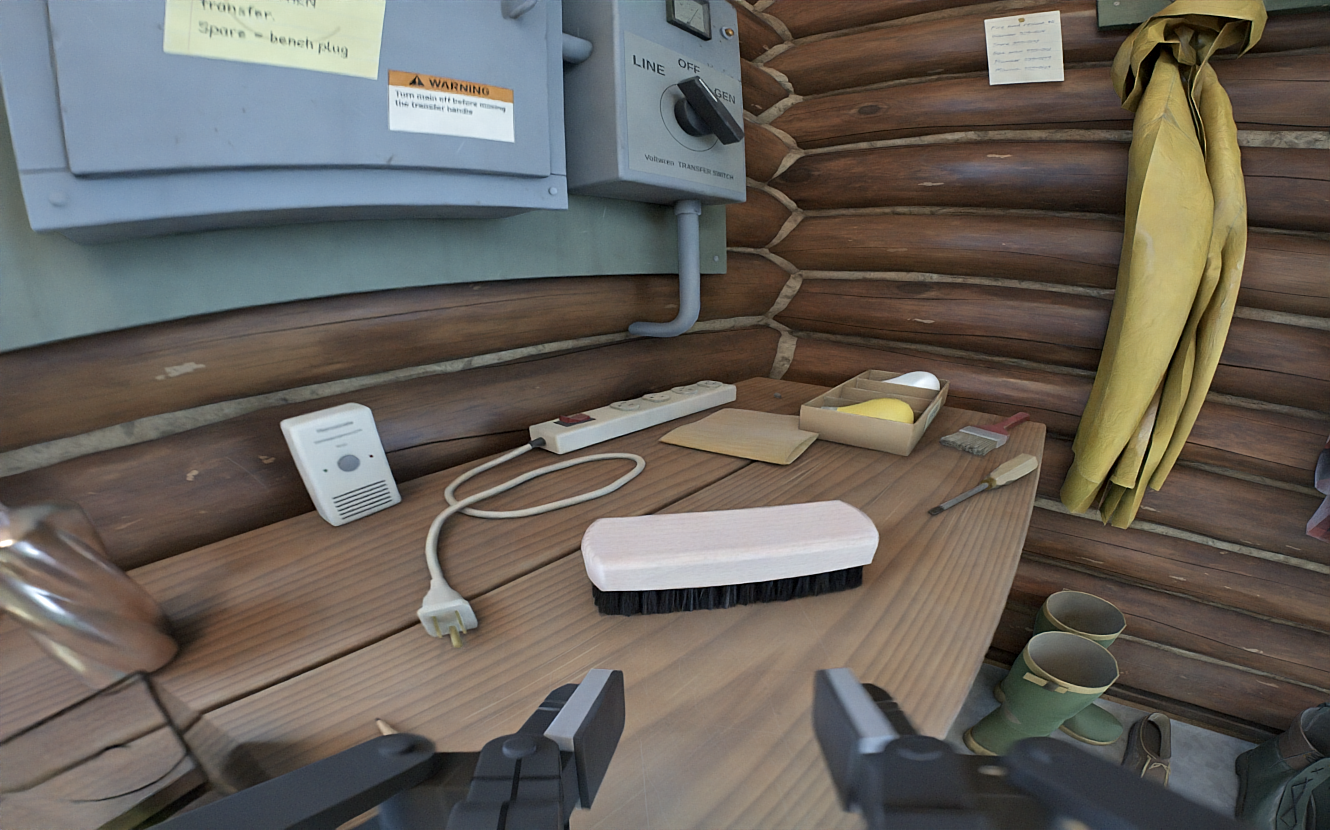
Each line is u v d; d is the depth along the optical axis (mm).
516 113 299
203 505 332
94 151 134
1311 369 379
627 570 237
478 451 547
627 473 455
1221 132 292
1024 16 403
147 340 269
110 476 278
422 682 200
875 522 349
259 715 162
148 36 121
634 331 685
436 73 242
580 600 272
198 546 336
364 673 201
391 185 272
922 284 768
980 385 754
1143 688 662
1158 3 287
